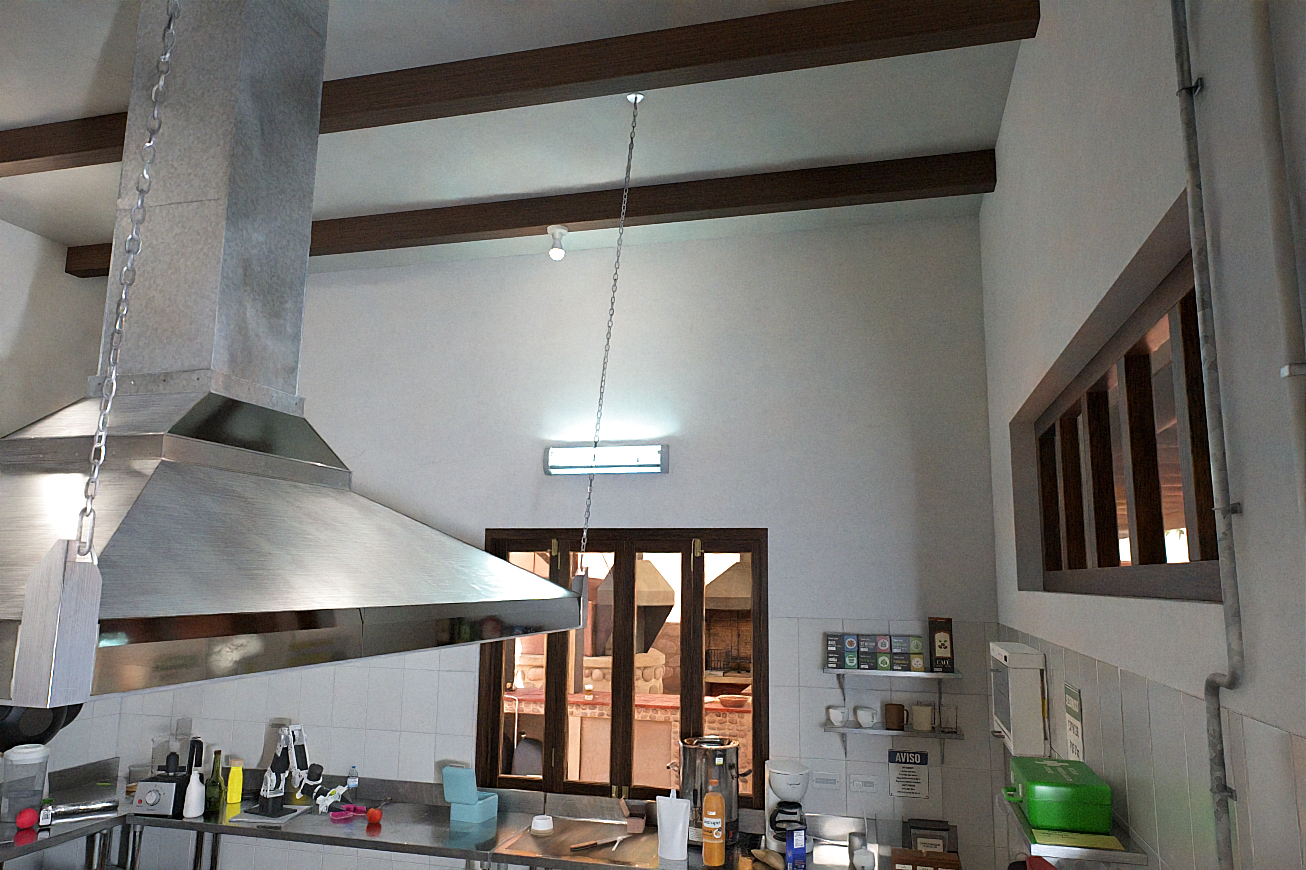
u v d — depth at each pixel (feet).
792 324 13.869
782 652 13.110
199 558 4.679
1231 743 3.919
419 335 15.603
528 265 15.255
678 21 8.842
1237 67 3.674
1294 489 3.270
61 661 3.374
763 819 12.692
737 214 12.377
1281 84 3.280
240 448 6.555
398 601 5.839
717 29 8.806
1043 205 8.101
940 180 11.454
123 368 6.793
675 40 8.909
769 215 13.512
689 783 12.197
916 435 13.110
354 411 15.706
